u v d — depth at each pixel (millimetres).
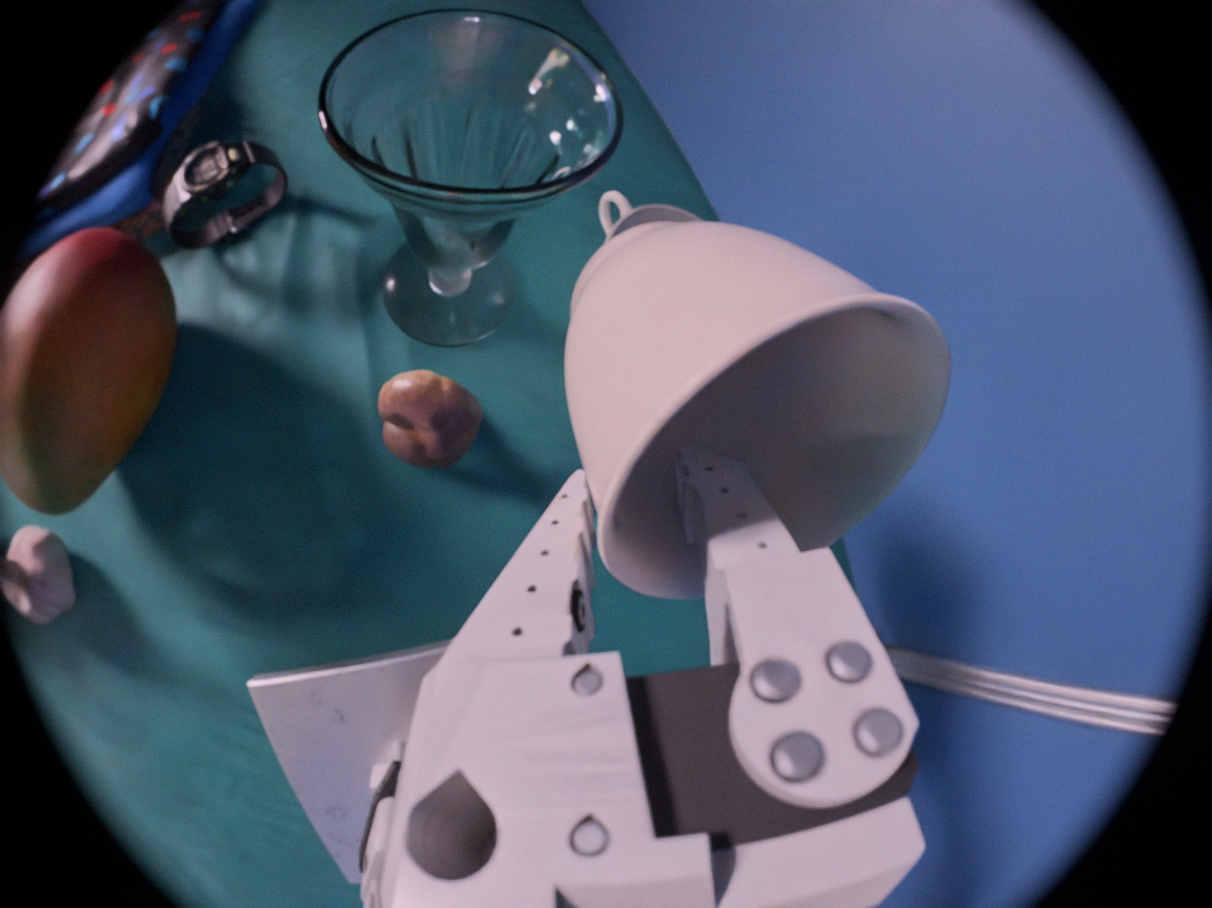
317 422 201
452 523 226
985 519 216
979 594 231
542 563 81
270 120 189
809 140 221
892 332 75
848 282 60
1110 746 111
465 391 195
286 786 165
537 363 253
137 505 151
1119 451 124
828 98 193
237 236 184
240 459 182
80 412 93
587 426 82
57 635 111
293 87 195
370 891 74
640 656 261
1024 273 147
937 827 155
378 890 73
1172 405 90
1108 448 130
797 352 125
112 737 117
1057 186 109
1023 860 96
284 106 193
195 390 172
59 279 75
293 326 198
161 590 153
